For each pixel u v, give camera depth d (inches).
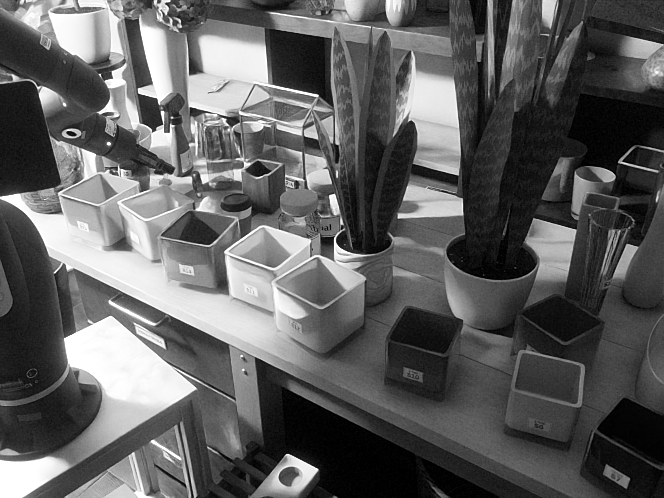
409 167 42.62
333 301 40.64
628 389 39.73
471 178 38.49
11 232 38.41
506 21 34.27
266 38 69.01
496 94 36.65
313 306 40.22
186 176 66.69
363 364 42.00
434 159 64.67
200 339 52.10
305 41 73.98
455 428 37.26
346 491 68.42
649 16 51.22
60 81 44.03
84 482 41.06
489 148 37.04
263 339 44.29
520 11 33.19
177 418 45.10
